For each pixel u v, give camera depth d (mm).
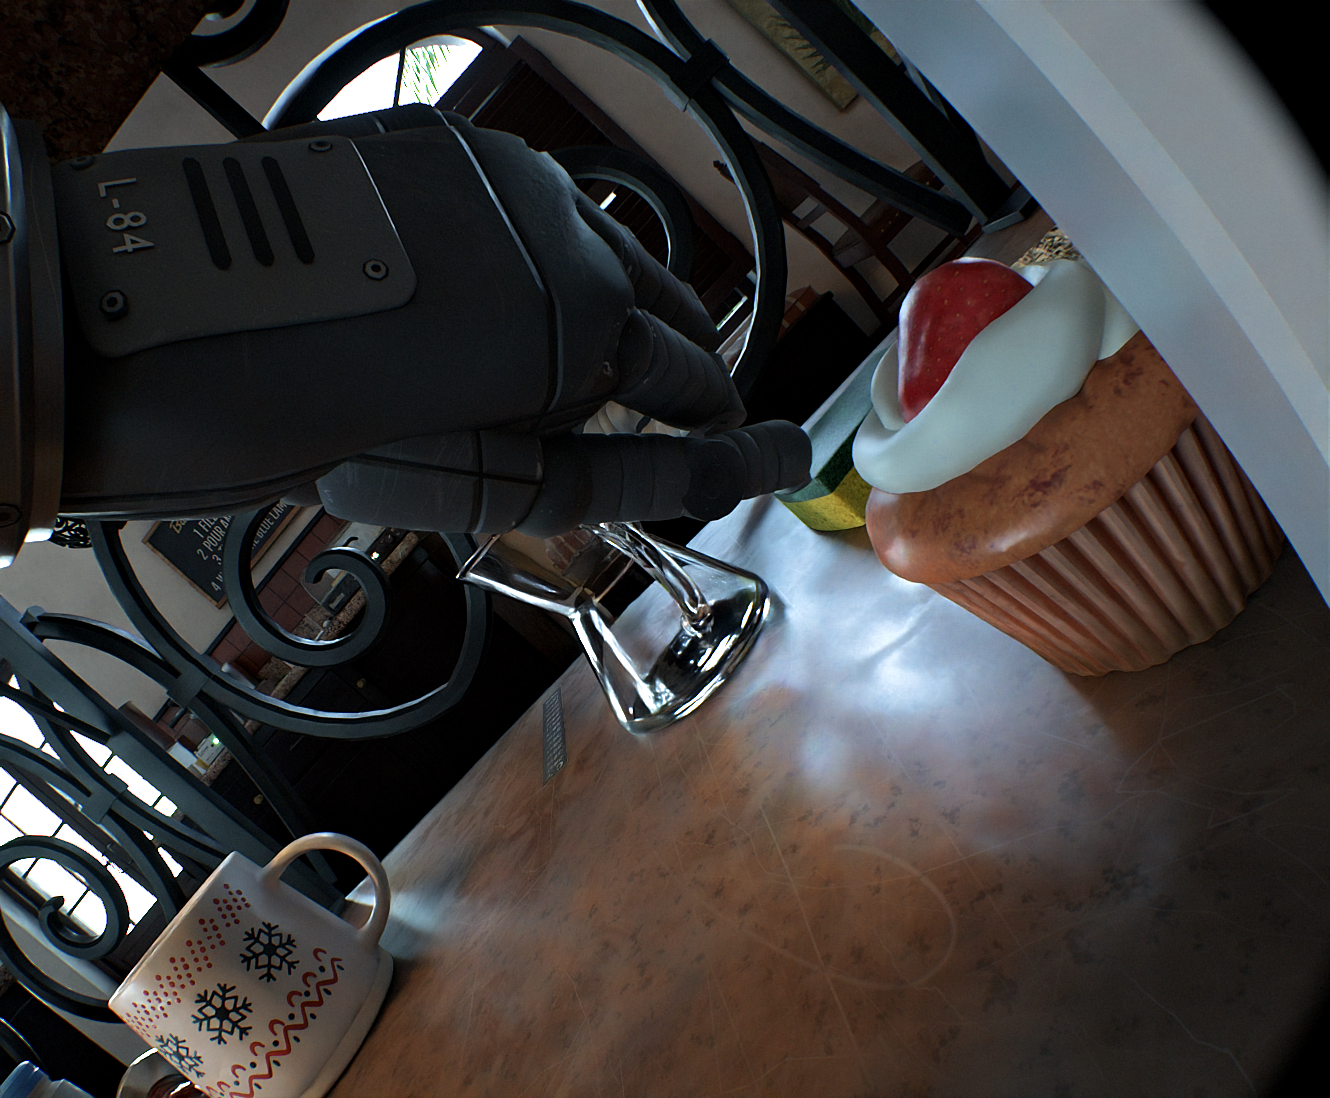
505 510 114
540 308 101
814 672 235
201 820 539
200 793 534
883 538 144
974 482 124
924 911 135
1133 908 101
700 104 456
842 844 167
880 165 462
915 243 2808
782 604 295
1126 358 108
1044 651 144
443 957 314
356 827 2821
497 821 394
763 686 257
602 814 290
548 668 2654
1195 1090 76
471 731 2720
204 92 459
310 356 90
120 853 3658
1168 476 107
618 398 122
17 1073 412
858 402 306
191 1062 296
